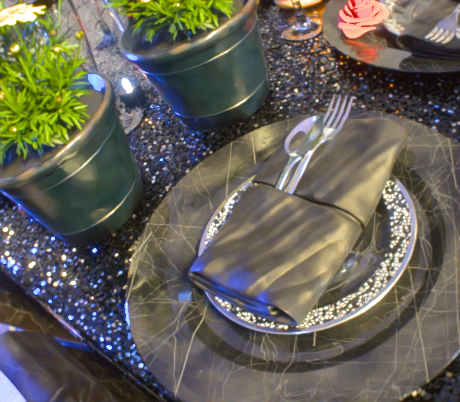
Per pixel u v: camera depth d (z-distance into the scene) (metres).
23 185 0.462
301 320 0.376
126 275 0.507
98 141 0.490
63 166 0.470
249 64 0.570
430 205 0.423
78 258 0.550
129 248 0.532
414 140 0.469
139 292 0.460
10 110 0.466
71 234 0.541
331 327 0.385
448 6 0.571
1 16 0.426
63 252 0.566
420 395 0.327
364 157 0.442
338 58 0.637
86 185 0.498
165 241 0.496
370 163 0.437
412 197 0.441
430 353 0.327
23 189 0.476
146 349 0.412
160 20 0.508
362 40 0.619
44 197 0.487
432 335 0.336
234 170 0.534
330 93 0.593
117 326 0.466
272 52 0.703
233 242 0.432
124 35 0.595
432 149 0.452
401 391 0.315
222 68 0.548
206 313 0.436
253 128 0.596
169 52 0.516
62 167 0.470
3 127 0.447
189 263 0.479
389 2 0.661
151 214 0.557
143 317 0.438
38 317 0.593
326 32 0.651
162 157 0.622
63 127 0.483
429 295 0.362
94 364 0.508
